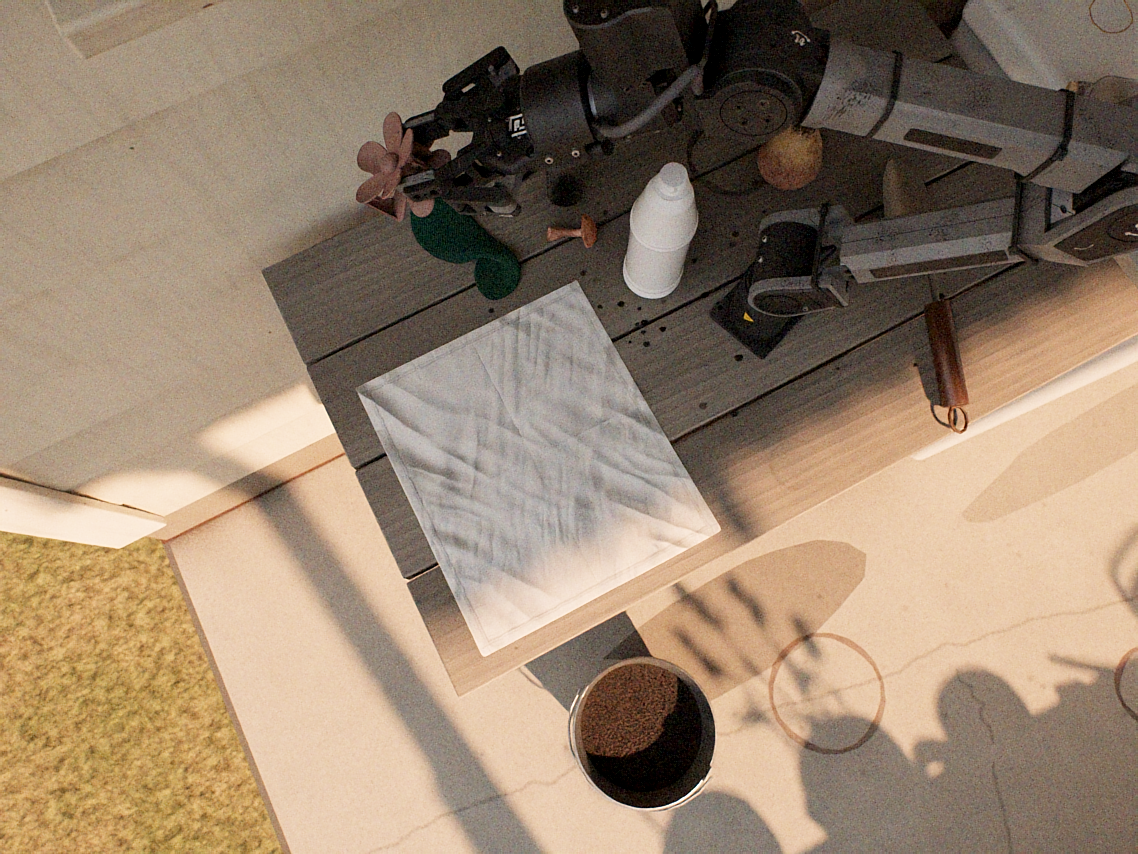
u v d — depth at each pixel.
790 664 1.547
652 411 0.826
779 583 1.585
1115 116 0.480
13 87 0.581
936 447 1.494
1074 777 1.490
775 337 0.837
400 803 1.496
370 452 0.819
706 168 0.894
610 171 0.895
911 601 1.572
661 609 1.576
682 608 1.575
